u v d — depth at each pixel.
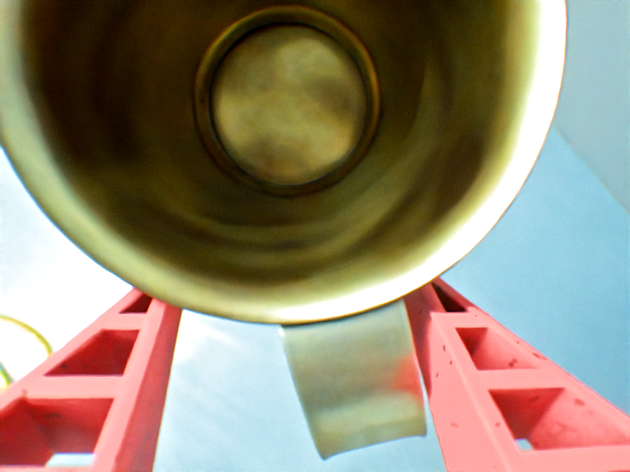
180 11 0.118
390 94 0.138
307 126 0.161
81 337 0.071
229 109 0.159
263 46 0.155
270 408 0.420
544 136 0.072
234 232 0.106
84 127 0.087
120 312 0.077
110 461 0.052
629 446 0.058
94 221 0.078
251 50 0.156
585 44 0.436
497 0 0.078
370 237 0.094
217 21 0.137
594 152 0.491
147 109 0.115
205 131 0.150
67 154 0.080
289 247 0.101
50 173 0.076
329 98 0.159
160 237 0.086
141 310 0.083
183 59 0.133
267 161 0.163
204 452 0.407
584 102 0.471
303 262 0.092
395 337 0.078
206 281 0.081
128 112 0.106
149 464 0.067
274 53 0.156
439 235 0.080
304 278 0.085
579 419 0.067
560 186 0.499
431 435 0.412
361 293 0.079
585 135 0.491
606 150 0.475
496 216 0.075
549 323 0.447
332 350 0.078
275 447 0.409
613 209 0.490
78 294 0.457
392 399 0.079
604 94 0.444
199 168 0.133
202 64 0.146
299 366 0.078
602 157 0.484
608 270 0.466
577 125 0.494
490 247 0.475
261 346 0.440
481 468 0.061
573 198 0.494
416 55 0.115
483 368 0.083
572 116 0.495
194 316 0.450
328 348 0.078
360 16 0.133
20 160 0.073
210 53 0.146
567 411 0.069
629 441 0.061
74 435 0.067
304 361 0.078
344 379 0.078
